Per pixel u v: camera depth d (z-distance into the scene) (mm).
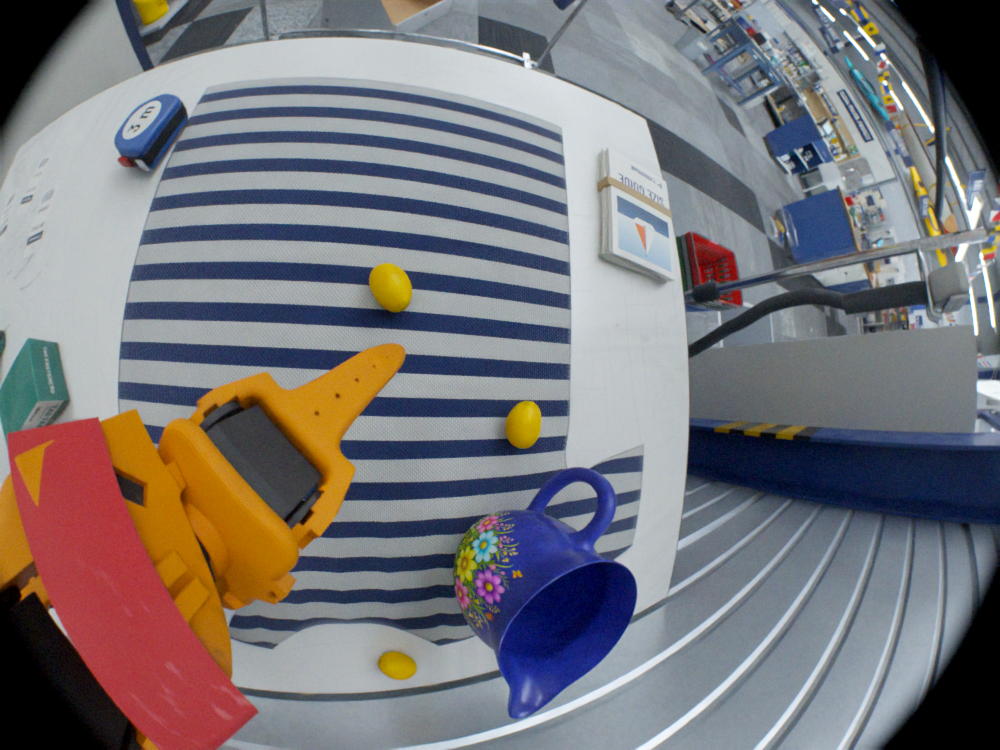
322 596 198
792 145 2391
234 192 184
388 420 227
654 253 309
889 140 2672
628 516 304
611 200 292
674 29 2358
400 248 233
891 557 175
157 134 126
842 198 1646
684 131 1876
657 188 322
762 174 2507
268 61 183
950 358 205
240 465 61
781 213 2376
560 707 194
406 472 230
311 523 69
